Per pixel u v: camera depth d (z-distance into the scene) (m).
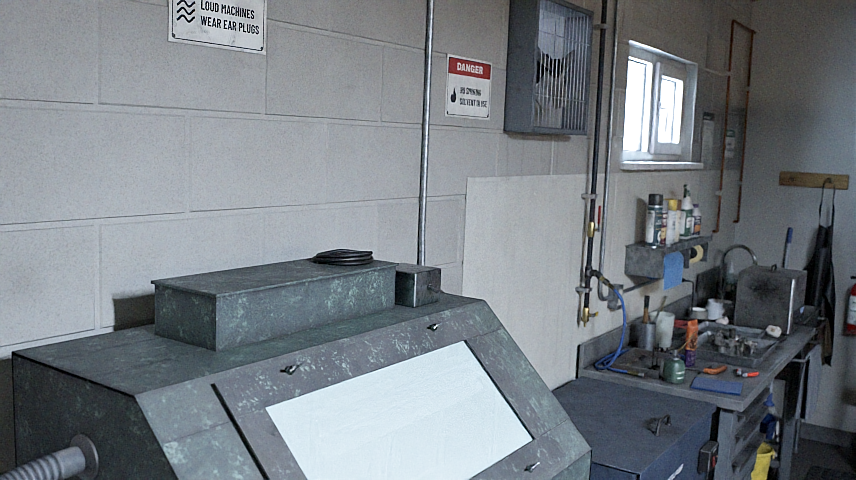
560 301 3.092
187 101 1.572
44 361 1.204
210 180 1.639
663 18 3.745
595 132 3.110
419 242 2.261
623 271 3.620
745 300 4.055
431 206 2.309
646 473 2.293
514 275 2.760
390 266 1.660
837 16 4.806
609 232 3.435
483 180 2.522
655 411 2.792
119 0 1.425
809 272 4.980
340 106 1.944
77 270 1.411
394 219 2.169
